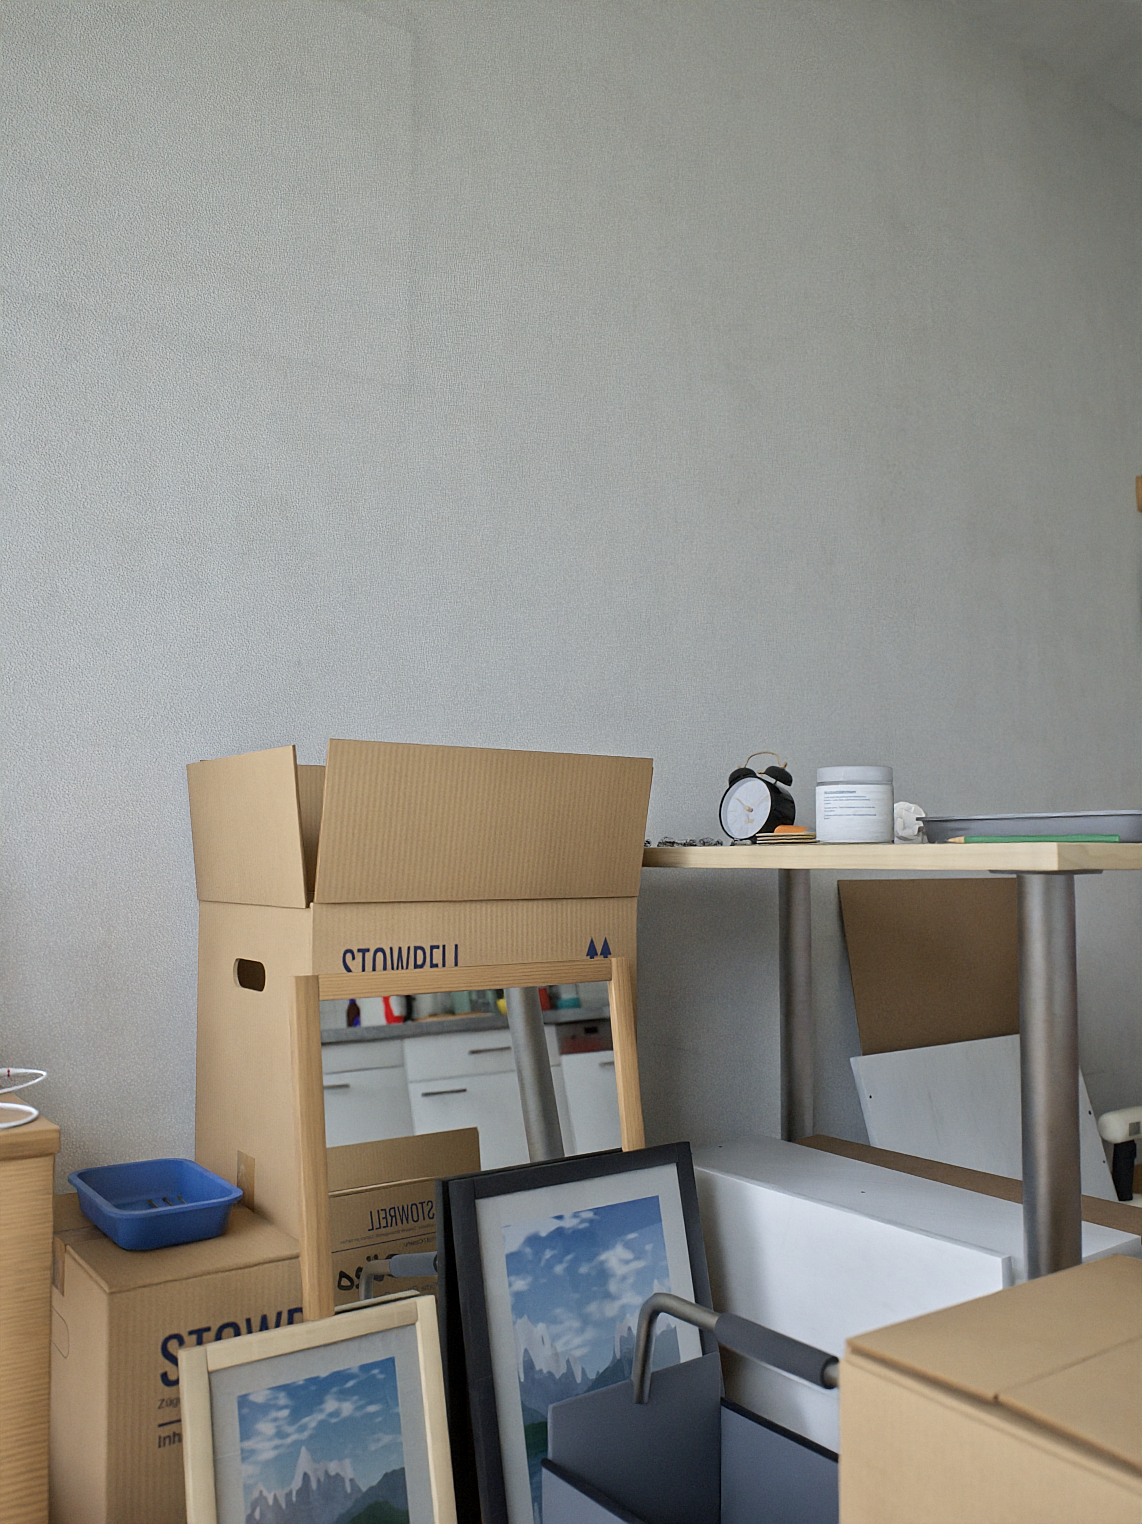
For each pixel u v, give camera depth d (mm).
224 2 1558
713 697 1976
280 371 1576
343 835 1198
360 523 1630
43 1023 1367
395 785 1224
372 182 1669
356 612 1619
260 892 1284
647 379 1934
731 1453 1199
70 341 1425
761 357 2085
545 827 1334
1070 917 1109
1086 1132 2290
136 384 1467
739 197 2078
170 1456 1074
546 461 1812
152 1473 1065
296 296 1595
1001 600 2438
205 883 1417
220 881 1377
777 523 2084
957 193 2436
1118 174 2800
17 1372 917
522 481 1785
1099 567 2651
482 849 1291
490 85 1792
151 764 1453
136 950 1430
